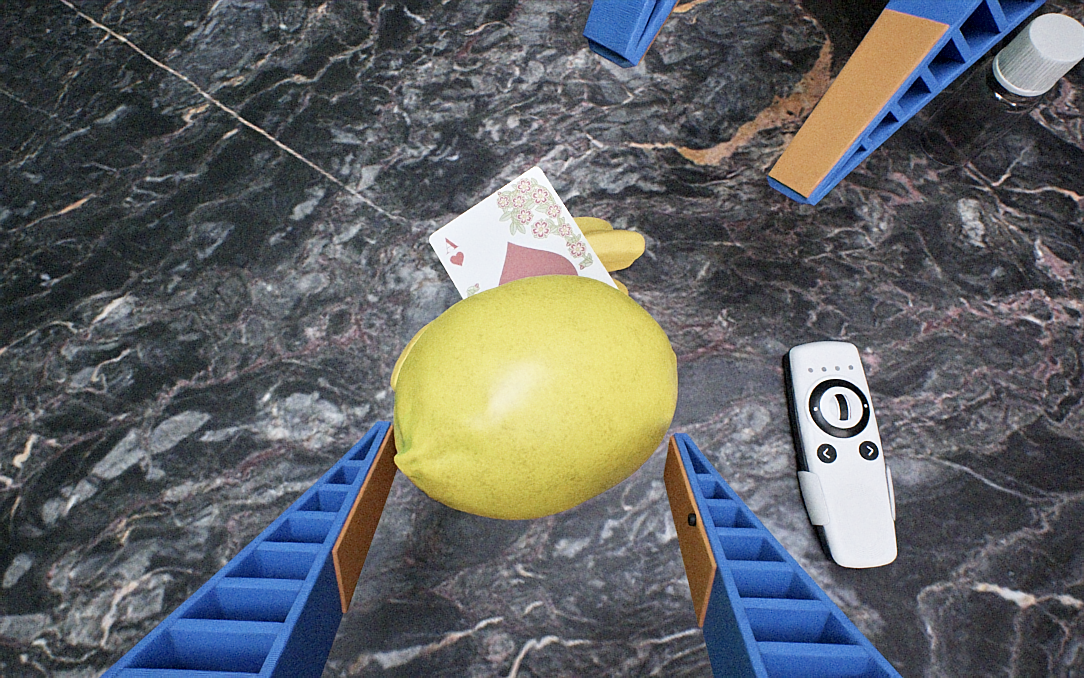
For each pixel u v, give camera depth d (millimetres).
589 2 416
